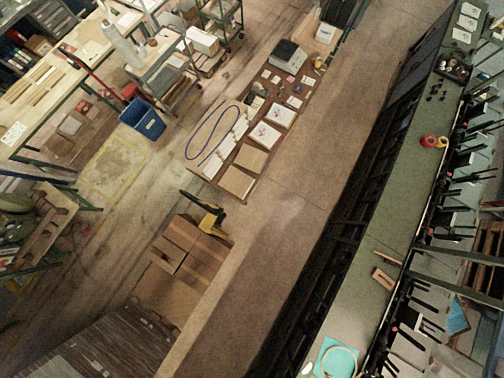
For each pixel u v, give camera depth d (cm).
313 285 187.6
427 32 273.1
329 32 203.0
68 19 272.0
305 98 181.8
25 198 175.1
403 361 129.1
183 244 193.7
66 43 203.9
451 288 105.2
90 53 202.3
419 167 165.7
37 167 236.0
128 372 138.7
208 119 142.0
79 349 133.1
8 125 179.8
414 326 119.9
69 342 132.8
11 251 166.5
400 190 160.4
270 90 183.6
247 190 156.8
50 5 249.2
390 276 143.5
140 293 205.7
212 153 135.4
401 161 167.0
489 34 221.4
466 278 222.5
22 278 201.9
